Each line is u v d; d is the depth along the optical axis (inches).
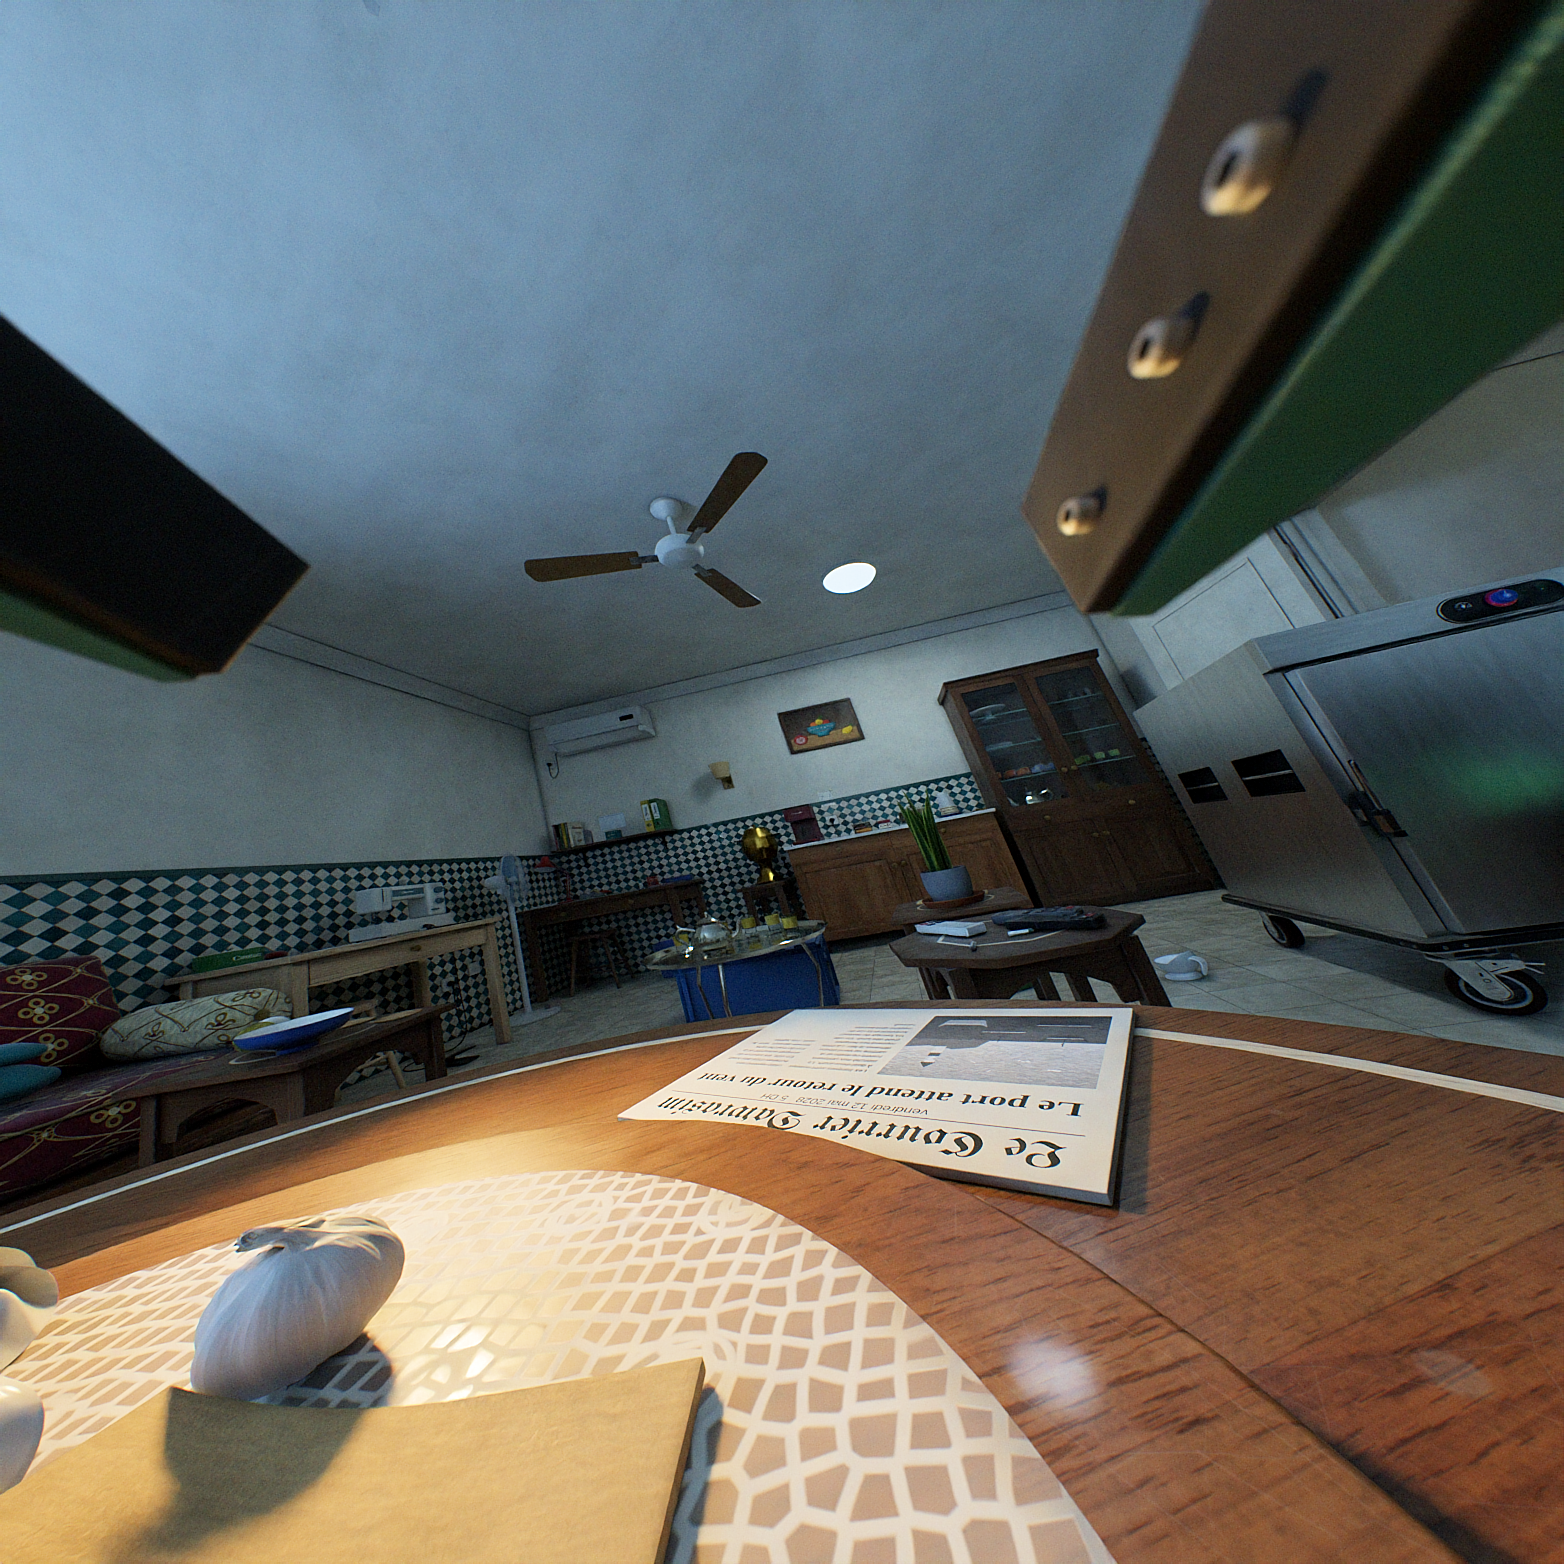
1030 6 40.98
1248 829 66.23
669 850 158.14
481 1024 117.97
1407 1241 6.51
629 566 85.66
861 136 46.67
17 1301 7.95
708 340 62.00
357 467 70.12
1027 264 60.11
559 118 42.27
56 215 42.47
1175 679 112.31
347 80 38.48
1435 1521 4.13
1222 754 65.33
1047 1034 14.07
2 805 64.20
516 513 83.44
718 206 49.72
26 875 63.90
